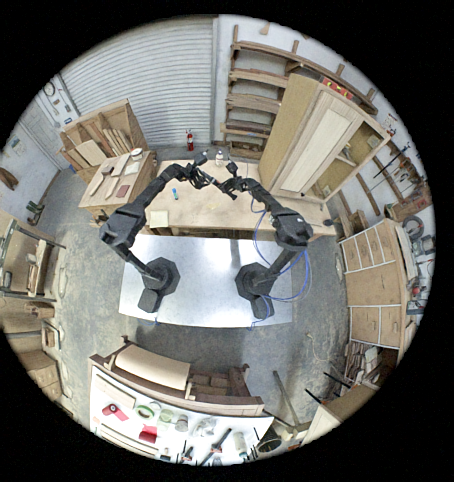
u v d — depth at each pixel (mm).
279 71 844
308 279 1382
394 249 630
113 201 705
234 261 693
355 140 447
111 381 417
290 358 1041
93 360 468
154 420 332
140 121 1633
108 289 1291
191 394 460
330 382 807
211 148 2189
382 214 1048
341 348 997
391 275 640
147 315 581
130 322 1178
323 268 1429
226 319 588
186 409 396
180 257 695
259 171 978
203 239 733
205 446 246
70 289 1233
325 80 204
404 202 637
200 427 314
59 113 927
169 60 786
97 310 1185
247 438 273
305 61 496
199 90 1247
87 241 1495
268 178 819
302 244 301
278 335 1159
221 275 666
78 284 1272
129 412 334
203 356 1086
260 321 582
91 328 1089
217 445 240
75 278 1296
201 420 358
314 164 569
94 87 834
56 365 715
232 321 584
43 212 1703
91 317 1142
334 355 974
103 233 262
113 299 1254
